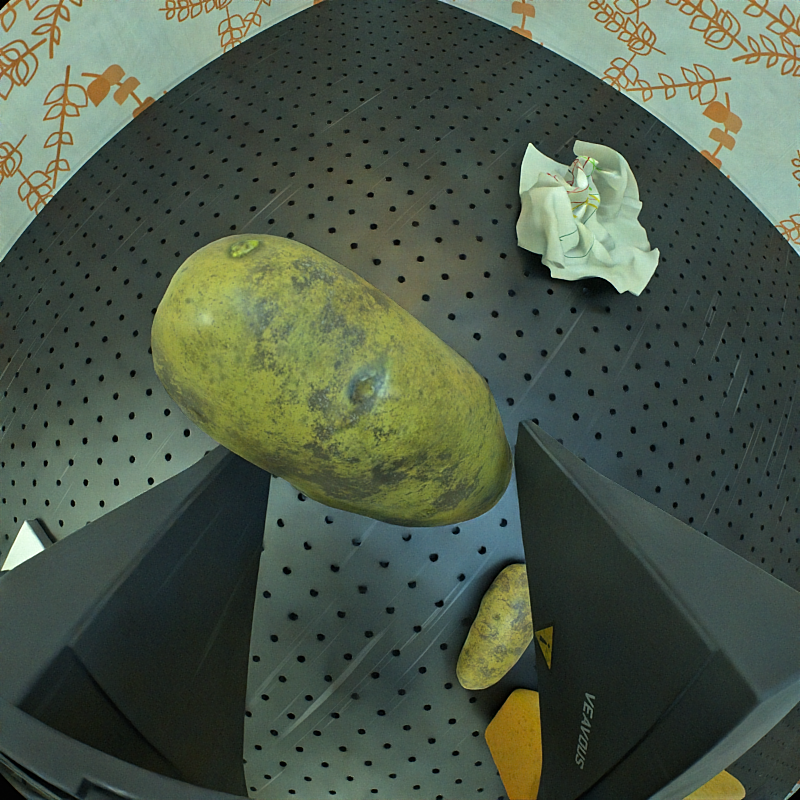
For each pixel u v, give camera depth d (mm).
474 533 272
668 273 329
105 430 269
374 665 248
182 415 277
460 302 307
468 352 299
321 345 50
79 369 277
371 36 381
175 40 298
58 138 270
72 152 298
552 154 349
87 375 277
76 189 315
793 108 229
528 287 314
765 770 215
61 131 267
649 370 306
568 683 57
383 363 54
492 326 305
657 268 329
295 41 374
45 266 295
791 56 183
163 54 302
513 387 296
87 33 205
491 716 242
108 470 263
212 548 61
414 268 311
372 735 235
